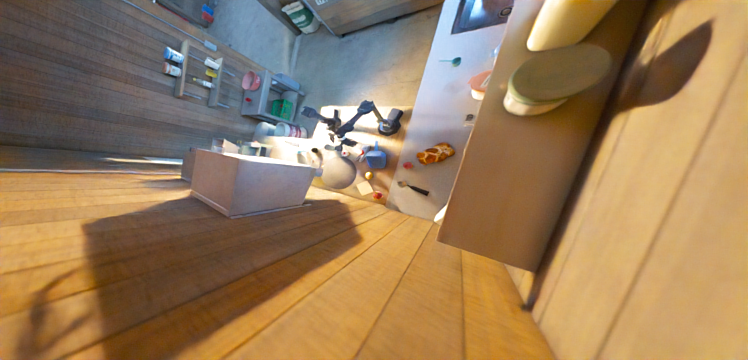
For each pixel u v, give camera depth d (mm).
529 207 436
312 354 245
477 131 497
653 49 308
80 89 1571
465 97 991
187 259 399
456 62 1019
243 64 2528
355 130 1653
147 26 1769
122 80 1737
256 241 522
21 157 1086
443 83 1053
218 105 2421
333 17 2247
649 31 330
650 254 218
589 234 313
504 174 463
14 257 332
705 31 237
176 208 674
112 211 572
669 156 230
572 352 272
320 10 2171
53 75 1458
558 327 313
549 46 414
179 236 487
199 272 365
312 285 378
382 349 267
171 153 2168
